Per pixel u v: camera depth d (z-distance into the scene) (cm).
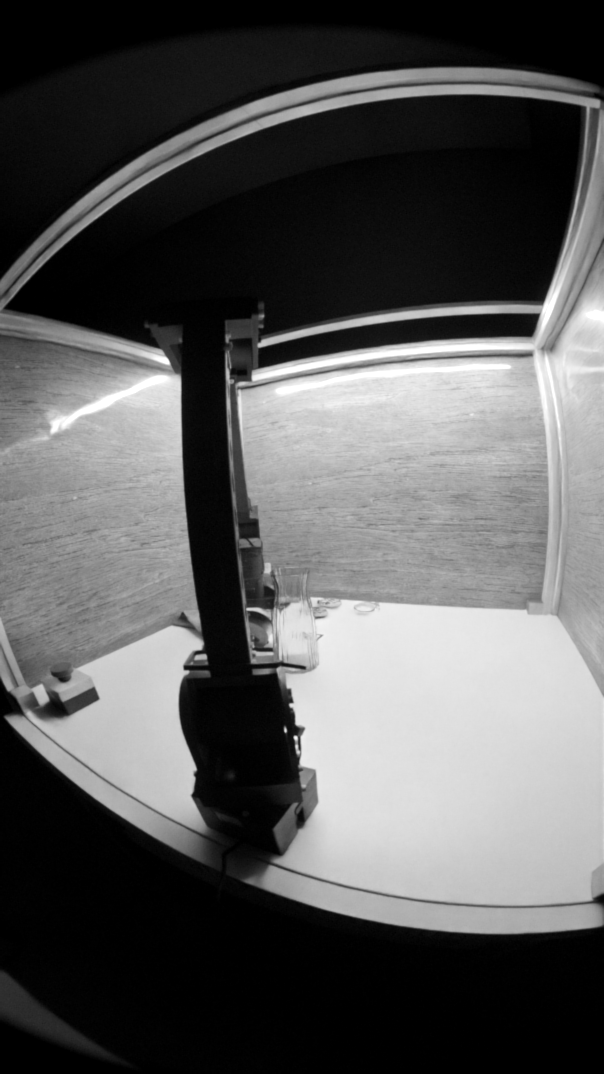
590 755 27.2
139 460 72.8
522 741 33.6
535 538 74.6
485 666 54.6
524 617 74.3
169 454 81.1
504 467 74.2
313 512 98.2
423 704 46.0
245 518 59.5
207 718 23.3
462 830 22.2
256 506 61.1
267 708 24.0
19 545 48.9
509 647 60.3
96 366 57.5
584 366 42.1
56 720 40.8
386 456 86.0
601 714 33.9
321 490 95.7
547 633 63.6
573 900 9.5
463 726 39.3
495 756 32.1
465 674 52.9
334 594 101.3
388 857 20.5
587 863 12.9
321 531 98.5
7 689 41.8
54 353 47.8
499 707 42.0
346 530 95.3
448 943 24.4
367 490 90.3
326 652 66.7
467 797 26.6
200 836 23.8
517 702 42.2
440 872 17.6
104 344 54.1
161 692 52.2
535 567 75.9
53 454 53.3
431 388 76.6
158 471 78.4
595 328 32.3
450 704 45.0
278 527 104.0
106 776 30.9
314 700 49.8
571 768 26.3
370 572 95.1
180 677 57.7
